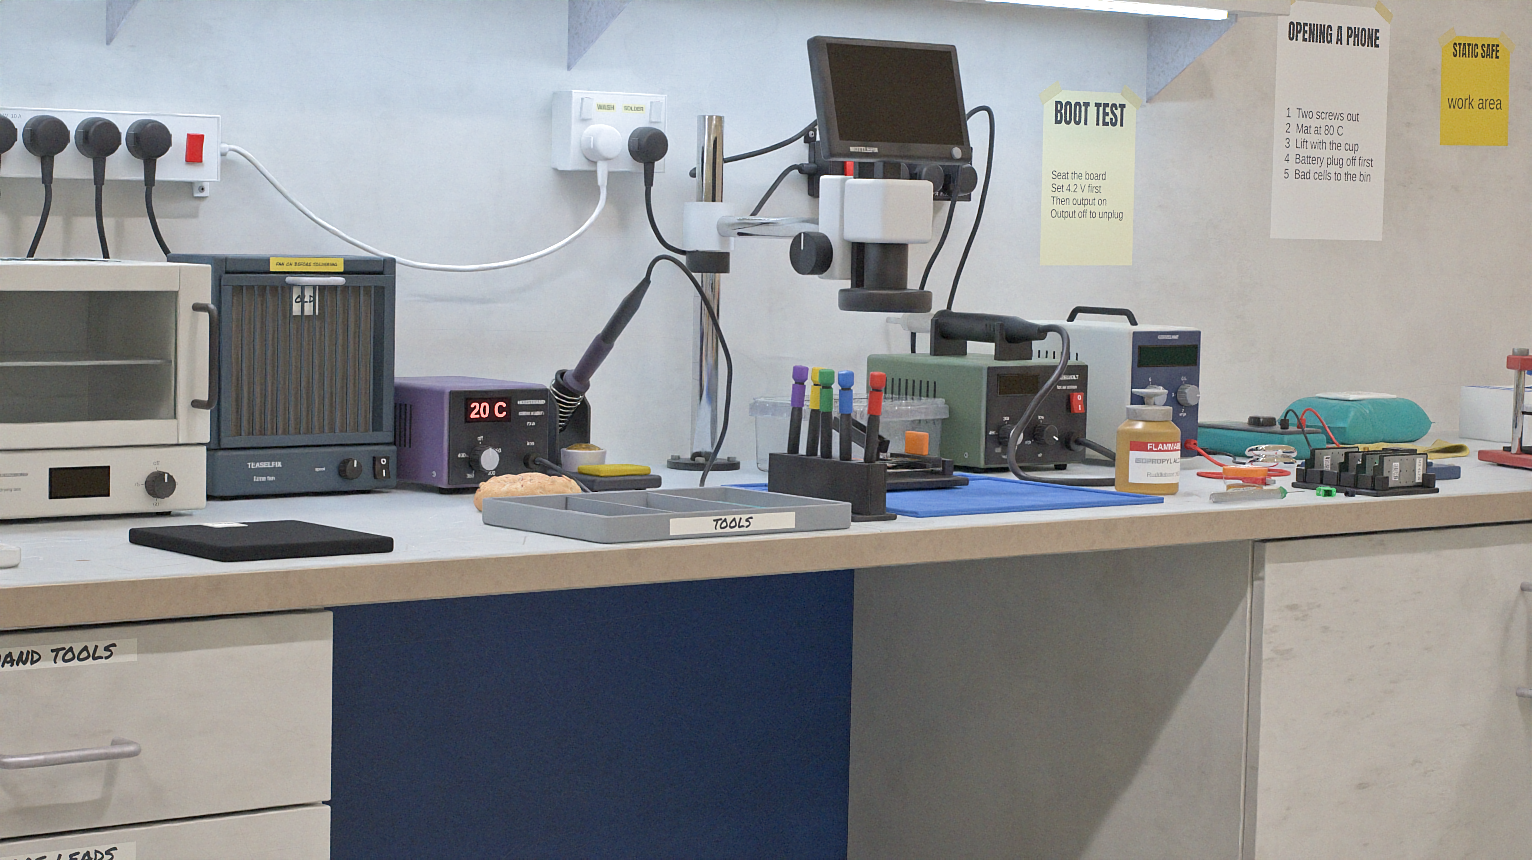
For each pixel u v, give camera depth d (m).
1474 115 4.043
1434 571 3.129
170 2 2.850
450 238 3.061
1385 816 3.108
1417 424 3.817
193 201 2.880
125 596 2.185
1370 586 3.068
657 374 3.234
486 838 3.143
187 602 2.217
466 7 3.054
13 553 2.220
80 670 2.191
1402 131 3.955
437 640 3.089
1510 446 3.497
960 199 3.435
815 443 2.761
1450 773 3.168
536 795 3.178
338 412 2.819
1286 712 3.002
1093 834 3.153
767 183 3.308
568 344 3.160
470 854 3.132
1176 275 3.713
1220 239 3.756
